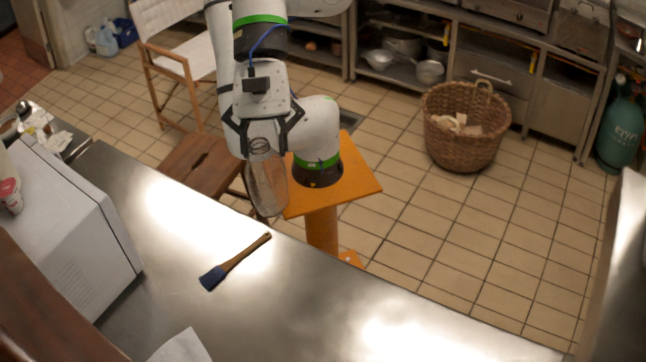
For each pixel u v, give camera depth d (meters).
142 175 1.303
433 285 2.004
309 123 1.236
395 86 3.079
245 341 0.940
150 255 1.100
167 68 2.407
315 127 1.242
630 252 0.208
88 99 3.156
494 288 1.972
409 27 2.849
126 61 3.516
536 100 2.443
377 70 2.995
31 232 0.801
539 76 2.338
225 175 1.799
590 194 2.343
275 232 1.148
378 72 2.981
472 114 2.853
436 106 2.596
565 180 2.427
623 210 0.230
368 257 2.124
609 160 2.369
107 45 3.500
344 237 2.209
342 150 1.496
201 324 0.968
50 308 0.613
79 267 0.857
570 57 2.140
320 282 1.043
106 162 1.351
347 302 1.005
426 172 2.499
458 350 0.908
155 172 1.310
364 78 3.150
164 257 1.097
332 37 3.103
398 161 2.564
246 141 0.827
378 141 2.685
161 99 3.074
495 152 2.401
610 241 0.230
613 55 1.953
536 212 2.272
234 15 0.821
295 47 3.224
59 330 0.586
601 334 0.177
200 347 0.915
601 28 1.909
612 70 2.010
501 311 1.886
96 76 3.393
